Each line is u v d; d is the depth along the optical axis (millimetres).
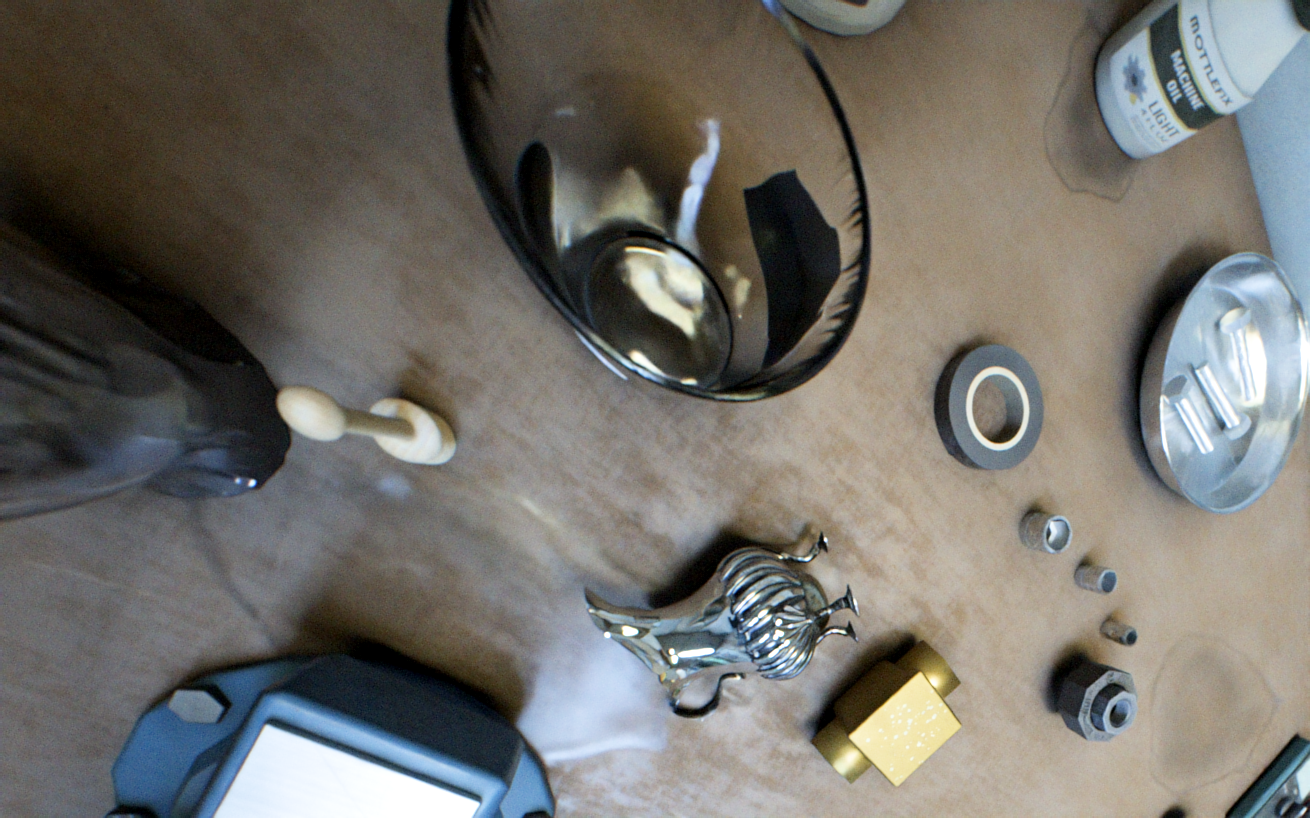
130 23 132
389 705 188
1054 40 244
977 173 255
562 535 239
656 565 265
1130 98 252
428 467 206
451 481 211
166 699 187
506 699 255
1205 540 450
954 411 287
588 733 282
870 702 321
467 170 176
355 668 192
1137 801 561
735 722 321
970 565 354
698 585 279
